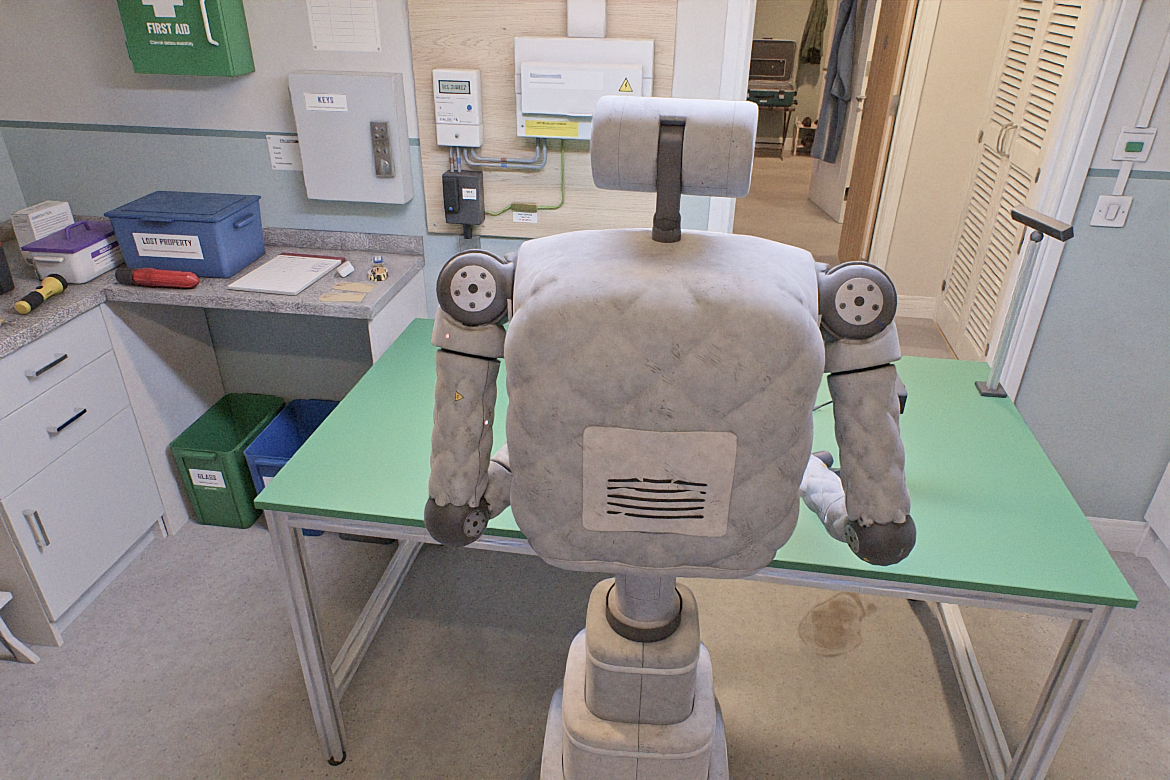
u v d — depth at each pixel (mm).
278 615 2343
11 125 2511
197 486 2614
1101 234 2182
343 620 2328
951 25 3683
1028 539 1437
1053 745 1504
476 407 1063
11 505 2001
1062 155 2111
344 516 1493
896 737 2000
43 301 2105
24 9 2324
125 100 2414
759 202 6419
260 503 1511
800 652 2243
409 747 1957
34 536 2080
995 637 2302
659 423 926
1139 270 2213
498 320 1039
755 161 7731
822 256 5261
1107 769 1928
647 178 967
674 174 957
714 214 2298
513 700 2085
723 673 2173
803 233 5701
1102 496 2574
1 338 1926
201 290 2217
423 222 2463
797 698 2102
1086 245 2202
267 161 2442
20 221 2304
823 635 2298
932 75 3795
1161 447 2461
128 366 2377
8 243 2551
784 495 984
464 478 1076
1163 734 2018
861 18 5422
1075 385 2404
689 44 2104
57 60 2385
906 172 4027
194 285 2214
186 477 2593
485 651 2231
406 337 2165
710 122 928
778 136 8174
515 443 992
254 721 2018
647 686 1262
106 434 2309
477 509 1095
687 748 1278
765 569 1408
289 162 2431
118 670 2156
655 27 2078
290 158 2424
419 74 2226
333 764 1908
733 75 2109
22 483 2028
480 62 2186
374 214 2474
